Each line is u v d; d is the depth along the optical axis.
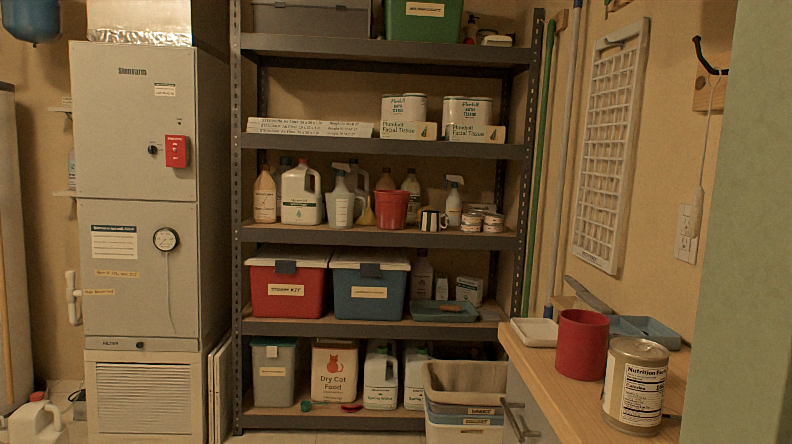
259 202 2.093
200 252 1.928
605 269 1.277
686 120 1.016
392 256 2.247
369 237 2.037
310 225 2.113
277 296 2.094
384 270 2.088
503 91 2.408
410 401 2.207
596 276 1.404
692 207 0.883
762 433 0.248
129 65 1.805
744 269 0.264
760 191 0.255
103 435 2.013
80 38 2.317
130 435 2.017
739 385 0.264
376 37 2.036
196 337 1.965
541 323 1.054
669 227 1.061
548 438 0.816
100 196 1.869
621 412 0.661
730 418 0.270
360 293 2.106
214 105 2.027
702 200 0.874
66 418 2.213
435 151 1.997
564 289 1.638
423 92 2.417
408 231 2.069
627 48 1.274
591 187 1.391
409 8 1.943
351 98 2.407
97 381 1.979
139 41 1.853
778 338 0.240
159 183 1.871
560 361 0.830
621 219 1.227
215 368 2.009
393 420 2.160
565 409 0.716
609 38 1.330
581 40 1.573
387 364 2.396
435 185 2.486
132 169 1.859
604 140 1.329
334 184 2.465
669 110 1.077
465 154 2.004
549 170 1.825
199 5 1.929
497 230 2.112
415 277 2.385
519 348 0.932
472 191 2.498
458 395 1.814
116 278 1.917
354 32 1.986
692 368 0.304
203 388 2.020
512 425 0.874
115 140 1.842
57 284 2.482
